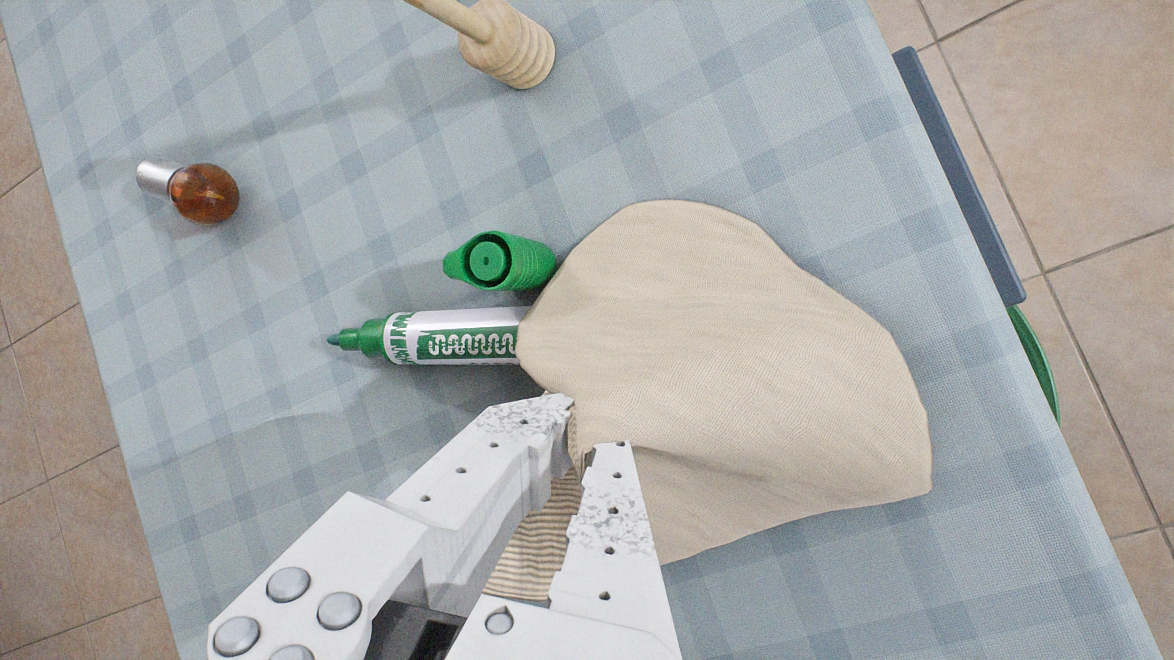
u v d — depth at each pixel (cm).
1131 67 90.4
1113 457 91.7
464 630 11.8
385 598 12.2
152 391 32.3
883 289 21.0
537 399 17.8
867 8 21.7
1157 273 89.7
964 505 20.3
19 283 172.6
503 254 22.0
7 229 174.0
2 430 175.9
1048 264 94.0
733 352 17.8
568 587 13.2
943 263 20.4
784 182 22.0
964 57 97.2
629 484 15.5
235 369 30.4
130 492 159.4
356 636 11.3
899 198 20.8
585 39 24.3
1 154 174.4
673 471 19.2
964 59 97.3
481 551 15.4
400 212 27.2
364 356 27.9
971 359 20.2
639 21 23.6
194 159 31.1
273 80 29.4
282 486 29.6
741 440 17.2
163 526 32.2
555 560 24.5
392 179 27.3
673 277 22.1
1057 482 19.6
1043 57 93.9
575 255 24.1
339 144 28.2
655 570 13.6
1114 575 19.2
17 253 172.7
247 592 11.9
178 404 31.7
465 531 14.4
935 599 20.6
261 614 11.6
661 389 17.0
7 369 174.9
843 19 21.3
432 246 26.7
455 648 11.5
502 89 25.5
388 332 25.4
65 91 34.2
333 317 28.5
